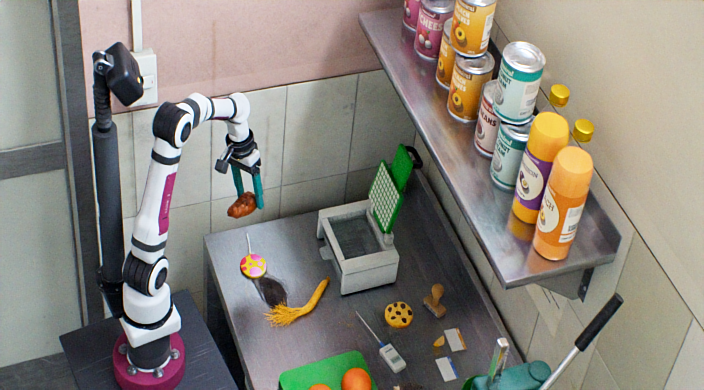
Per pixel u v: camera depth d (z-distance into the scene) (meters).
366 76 2.734
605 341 2.169
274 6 2.487
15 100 2.512
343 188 2.955
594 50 2.040
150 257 2.243
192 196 2.751
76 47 2.337
